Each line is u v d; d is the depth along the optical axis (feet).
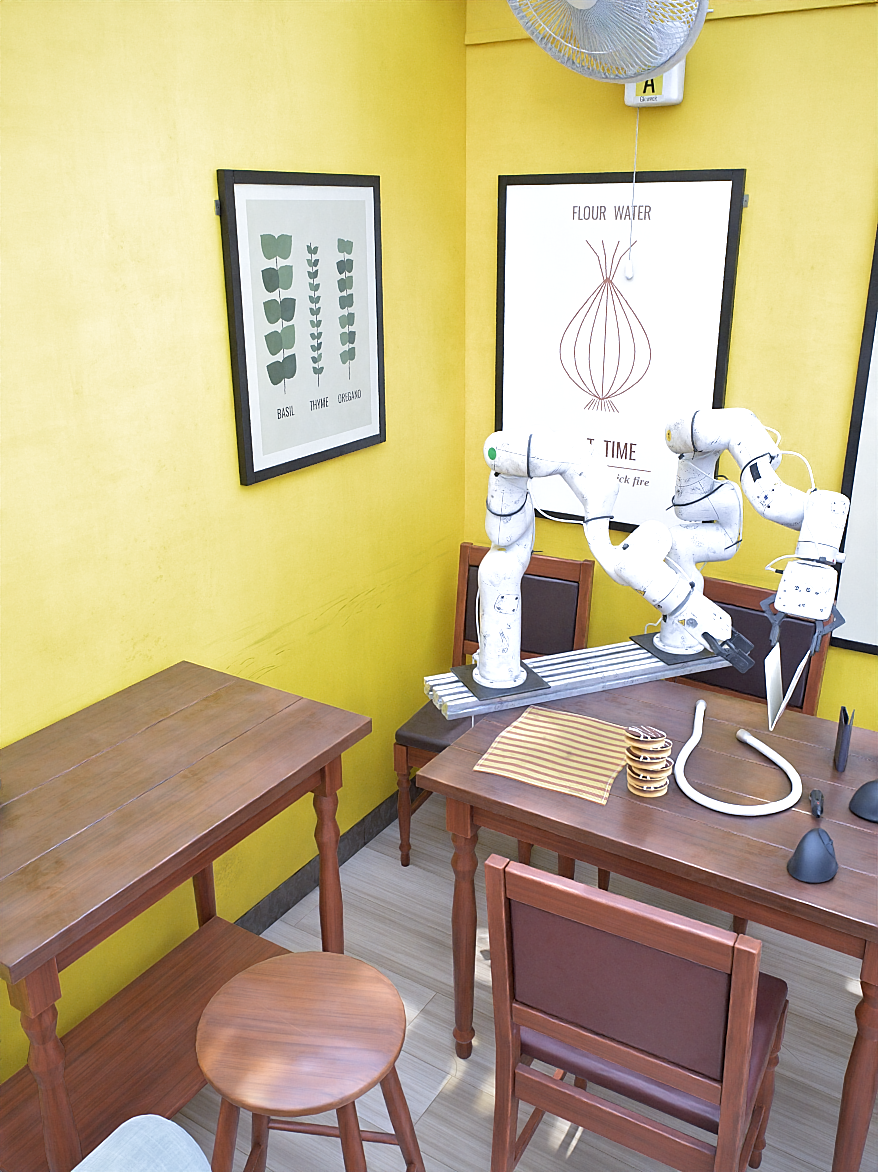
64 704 6.627
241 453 7.554
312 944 8.796
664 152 8.488
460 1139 6.940
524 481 7.110
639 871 6.198
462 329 9.974
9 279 5.743
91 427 6.409
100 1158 3.495
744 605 8.937
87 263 6.163
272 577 8.191
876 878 5.631
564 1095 5.670
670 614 6.225
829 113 7.744
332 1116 7.123
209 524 7.467
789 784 6.555
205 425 7.250
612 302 9.047
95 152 6.069
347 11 7.726
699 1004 4.872
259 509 7.907
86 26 5.865
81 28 5.840
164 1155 3.511
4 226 5.658
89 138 6.017
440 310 9.577
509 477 6.892
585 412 9.506
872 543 8.447
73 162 5.955
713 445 6.958
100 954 7.319
